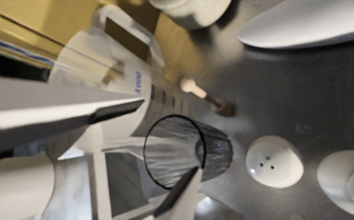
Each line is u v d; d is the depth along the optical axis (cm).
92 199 36.5
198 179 8.1
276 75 20.8
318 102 18.2
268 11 20.4
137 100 9.2
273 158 12.5
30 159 46.7
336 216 16.0
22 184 41.1
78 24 29.8
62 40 28.4
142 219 44.5
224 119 23.2
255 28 20.9
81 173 39.7
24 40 25.2
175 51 30.3
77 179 40.1
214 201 103.9
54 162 47.3
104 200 38.7
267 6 23.1
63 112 5.7
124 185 145.6
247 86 22.4
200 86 26.2
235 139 21.9
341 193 12.6
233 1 26.0
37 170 44.4
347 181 11.5
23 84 5.0
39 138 6.0
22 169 42.9
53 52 28.1
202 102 25.5
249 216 19.4
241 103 22.4
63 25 28.1
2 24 23.3
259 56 22.3
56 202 42.7
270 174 12.5
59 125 6.2
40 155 50.3
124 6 35.7
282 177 12.2
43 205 44.2
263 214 18.8
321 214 16.5
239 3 25.4
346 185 11.7
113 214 145.8
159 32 33.5
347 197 12.2
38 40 26.3
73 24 29.2
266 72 21.5
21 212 41.5
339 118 17.1
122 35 36.8
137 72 16.4
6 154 305.1
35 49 30.1
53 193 44.3
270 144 13.1
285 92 19.9
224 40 25.5
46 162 47.2
